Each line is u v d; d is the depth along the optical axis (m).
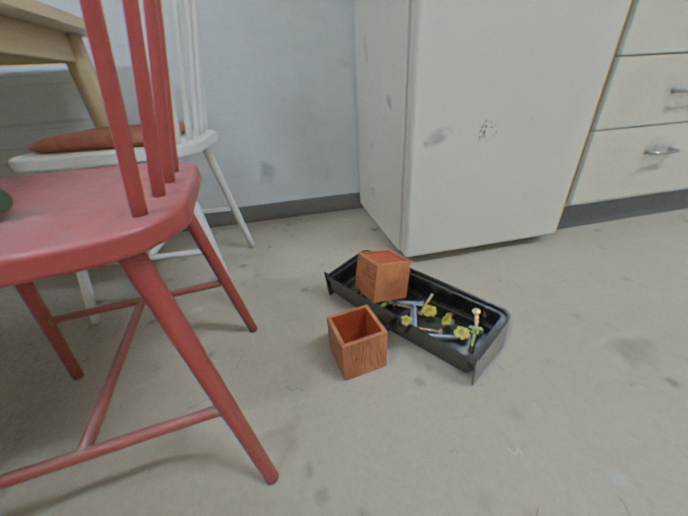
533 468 0.482
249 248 1.200
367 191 1.321
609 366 0.640
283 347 0.734
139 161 0.670
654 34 0.843
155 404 0.616
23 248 0.245
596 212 1.204
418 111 0.774
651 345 0.682
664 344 0.683
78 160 0.646
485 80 0.774
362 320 0.707
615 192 1.096
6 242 0.257
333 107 1.280
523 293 0.867
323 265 1.058
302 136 1.308
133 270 0.299
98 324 0.844
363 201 1.417
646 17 0.816
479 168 0.893
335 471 0.493
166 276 1.047
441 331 0.704
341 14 1.132
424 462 0.498
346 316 0.682
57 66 1.028
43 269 0.247
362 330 0.722
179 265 1.110
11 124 1.074
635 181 1.091
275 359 0.702
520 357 0.672
